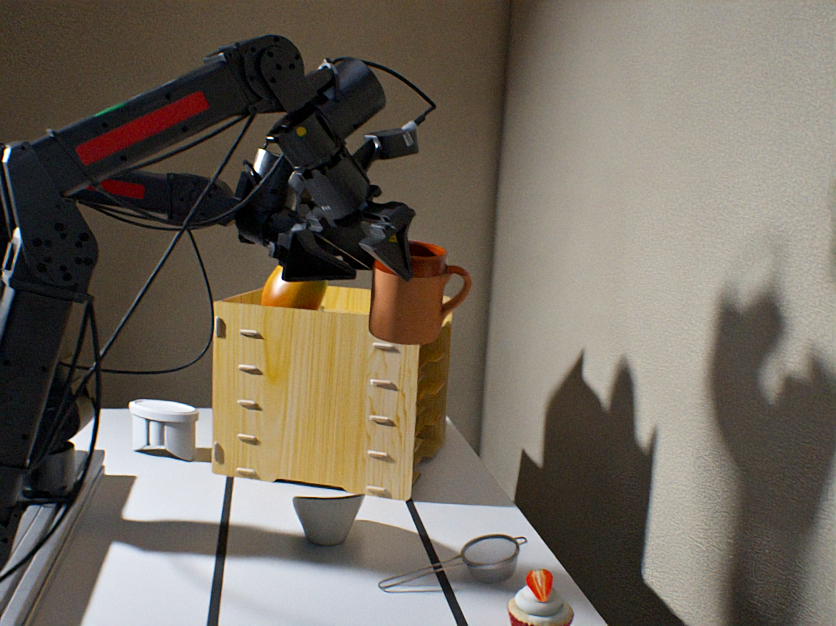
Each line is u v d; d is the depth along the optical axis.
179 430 1.325
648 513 1.227
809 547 0.873
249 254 1.949
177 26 1.832
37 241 0.667
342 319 1.203
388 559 1.040
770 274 0.947
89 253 0.690
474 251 2.055
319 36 1.894
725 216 1.041
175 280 1.927
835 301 0.841
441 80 1.965
